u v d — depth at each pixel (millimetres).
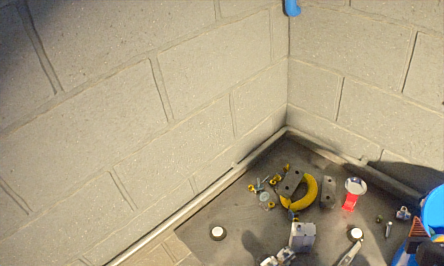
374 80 675
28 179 445
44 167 462
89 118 495
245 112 849
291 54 867
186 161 753
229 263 727
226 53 681
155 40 525
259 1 678
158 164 682
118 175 605
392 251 655
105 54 463
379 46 611
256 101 865
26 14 337
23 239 476
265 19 726
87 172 539
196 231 826
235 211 867
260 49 768
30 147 427
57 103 438
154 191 713
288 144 1075
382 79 653
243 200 897
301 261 697
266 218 829
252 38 723
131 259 767
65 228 550
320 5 684
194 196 853
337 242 720
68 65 422
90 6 403
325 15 687
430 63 521
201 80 662
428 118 592
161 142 657
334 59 746
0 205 416
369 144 800
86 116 488
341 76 762
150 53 534
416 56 543
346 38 676
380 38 597
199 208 909
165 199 760
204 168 824
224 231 807
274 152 1052
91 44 436
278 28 784
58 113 444
